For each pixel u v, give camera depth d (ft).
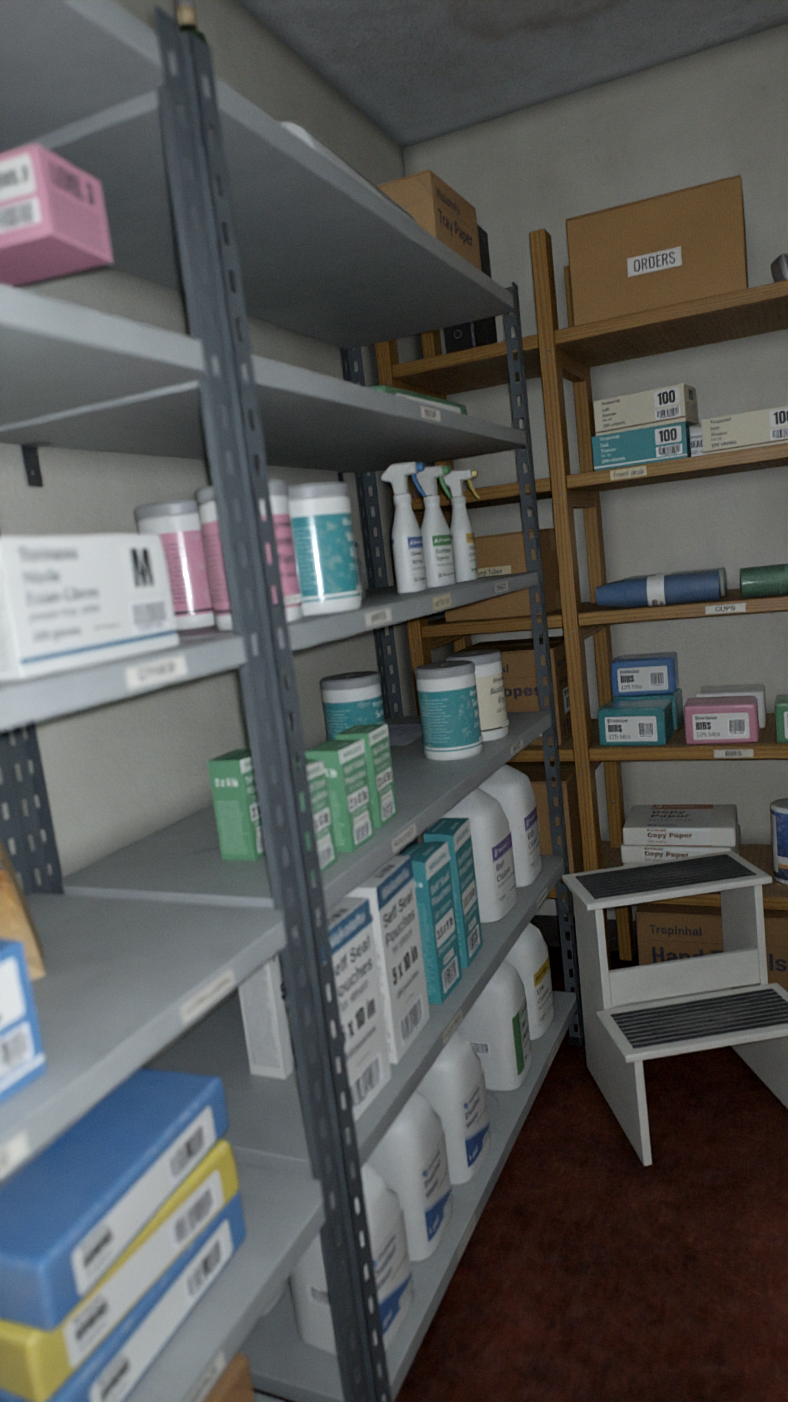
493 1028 6.304
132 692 2.806
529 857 6.861
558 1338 4.852
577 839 8.298
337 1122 3.852
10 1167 2.322
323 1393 4.214
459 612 8.115
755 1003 6.406
